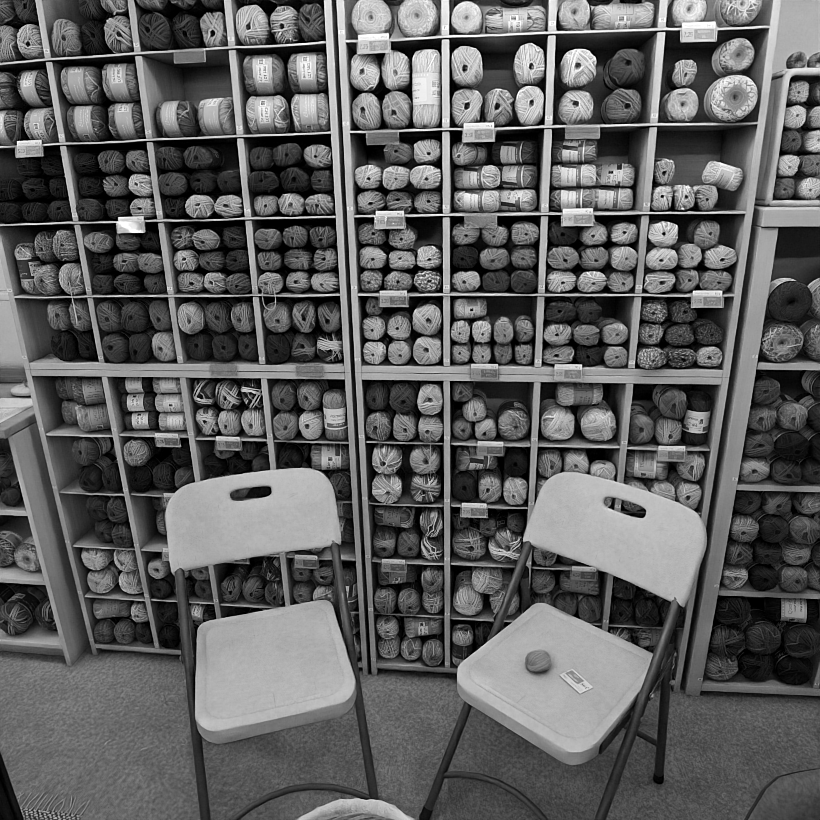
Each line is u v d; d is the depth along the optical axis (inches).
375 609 83.01
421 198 64.52
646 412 73.50
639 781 69.40
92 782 70.45
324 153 63.95
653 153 60.62
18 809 54.40
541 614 69.98
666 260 63.15
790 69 59.13
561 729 54.70
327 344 70.94
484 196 64.75
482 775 63.62
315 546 69.47
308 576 82.21
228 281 68.93
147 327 74.31
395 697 81.82
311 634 67.91
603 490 67.17
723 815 65.23
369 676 85.40
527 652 64.57
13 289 72.56
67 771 71.81
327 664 63.26
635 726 57.10
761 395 67.07
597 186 65.77
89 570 87.94
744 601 75.74
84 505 86.66
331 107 62.24
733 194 64.50
